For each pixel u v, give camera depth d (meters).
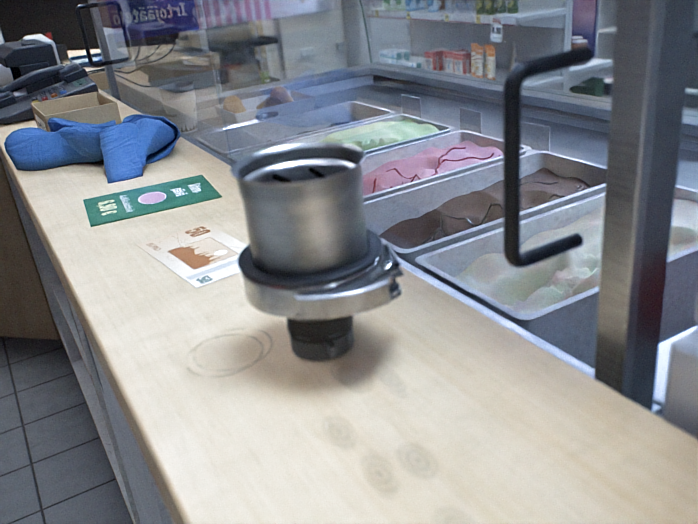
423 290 0.550
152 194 0.842
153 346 0.513
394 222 0.948
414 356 0.466
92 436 1.936
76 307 0.637
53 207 0.839
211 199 0.806
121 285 0.616
